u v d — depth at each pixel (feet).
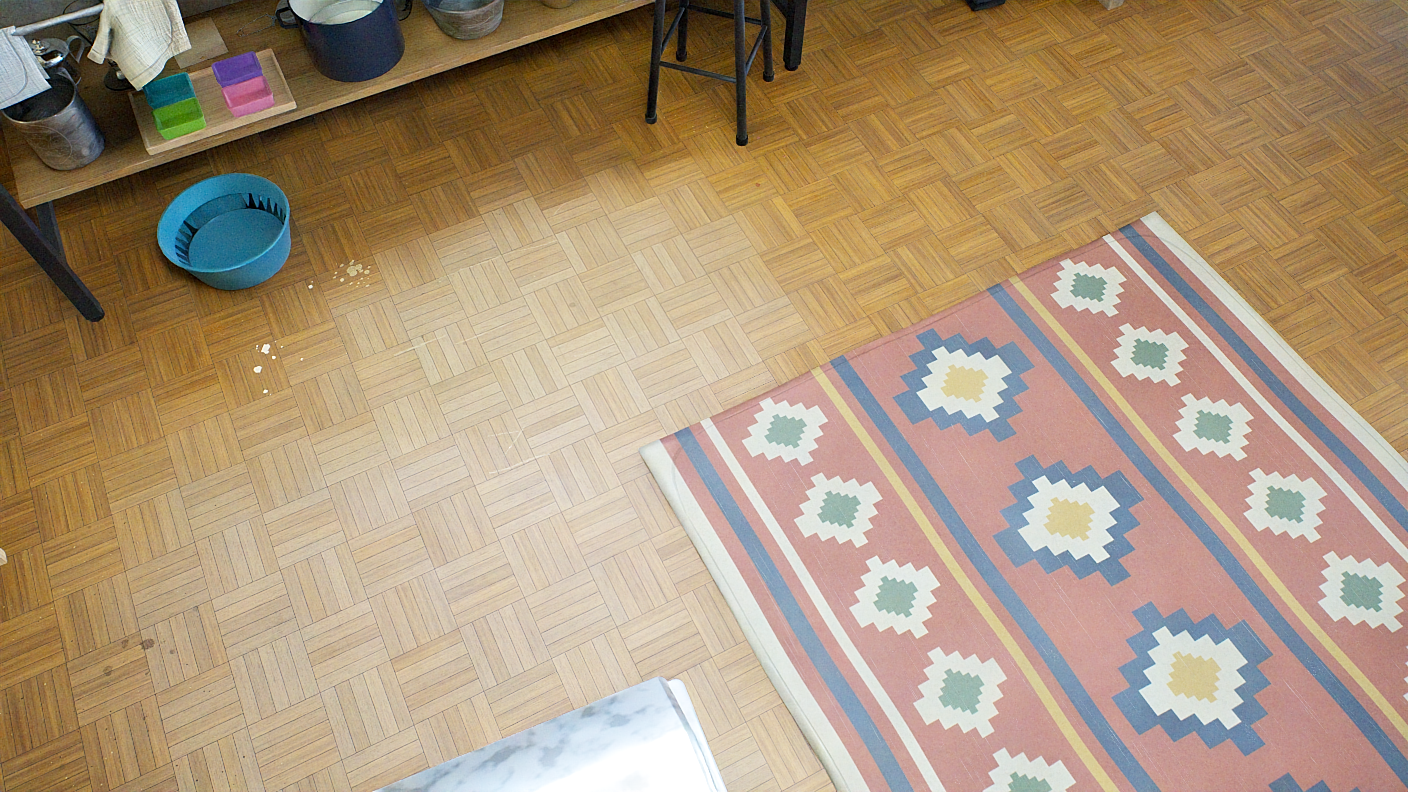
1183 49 8.335
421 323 6.920
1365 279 7.170
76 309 6.955
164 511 6.212
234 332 6.871
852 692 5.671
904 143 7.787
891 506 6.250
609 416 6.569
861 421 6.537
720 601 5.954
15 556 6.059
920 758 5.497
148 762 5.478
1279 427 6.540
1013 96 8.049
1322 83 8.150
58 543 6.102
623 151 7.723
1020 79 8.145
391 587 5.981
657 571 6.044
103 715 5.600
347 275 7.118
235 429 6.500
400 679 5.712
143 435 6.473
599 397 6.639
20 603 5.915
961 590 5.985
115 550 6.083
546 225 7.357
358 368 6.736
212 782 5.430
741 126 7.618
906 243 7.300
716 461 6.386
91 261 7.161
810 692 5.669
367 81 7.285
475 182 7.556
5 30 5.007
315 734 5.558
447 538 6.138
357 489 6.296
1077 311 6.983
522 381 6.696
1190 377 6.728
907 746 5.528
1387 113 7.988
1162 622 5.897
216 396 6.620
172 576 6.004
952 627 5.871
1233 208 7.488
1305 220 7.436
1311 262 7.242
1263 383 6.704
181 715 5.603
